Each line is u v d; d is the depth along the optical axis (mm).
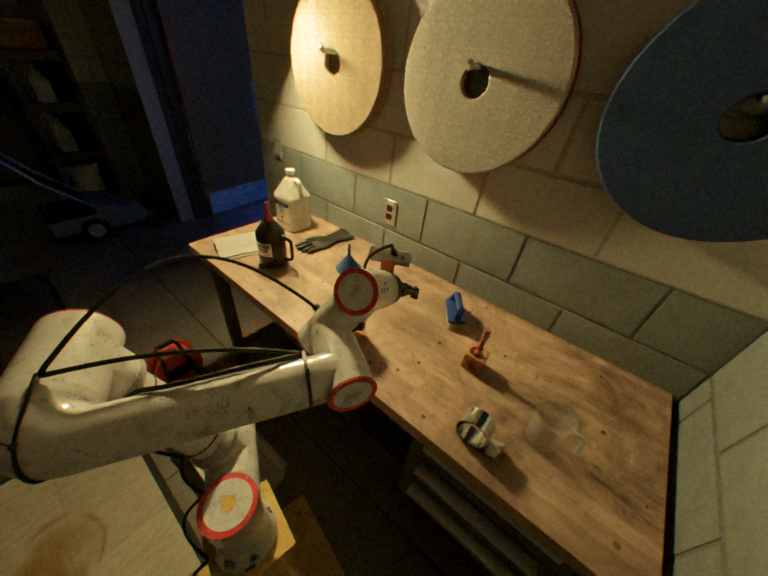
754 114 644
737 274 759
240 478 660
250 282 1234
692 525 643
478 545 909
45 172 3810
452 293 1286
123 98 2994
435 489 888
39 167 3753
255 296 1168
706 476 683
